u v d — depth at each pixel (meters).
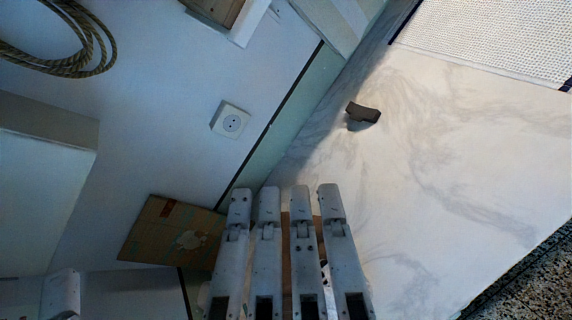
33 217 0.432
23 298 0.602
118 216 0.681
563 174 0.391
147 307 0.750
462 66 0.532
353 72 0.735
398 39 0.654
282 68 0.667
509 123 0.453
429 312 0.468
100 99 0.501
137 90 0.524
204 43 0.536
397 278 0.519
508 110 0.459
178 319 0.773
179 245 0.799
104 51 0.433
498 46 0.492
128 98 0.525
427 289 0.478
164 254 0.796
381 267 0.547
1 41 0.385
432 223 0.500
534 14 0.465
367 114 0.638
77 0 0.405
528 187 0.415
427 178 0.526
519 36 0.472
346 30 0.615
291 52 0.653
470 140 0.489
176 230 0.762
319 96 0.792
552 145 0.407
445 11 0.584
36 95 0.448
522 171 0.425
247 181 0.854
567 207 0.380
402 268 0.518
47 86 0.449
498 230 0.428
